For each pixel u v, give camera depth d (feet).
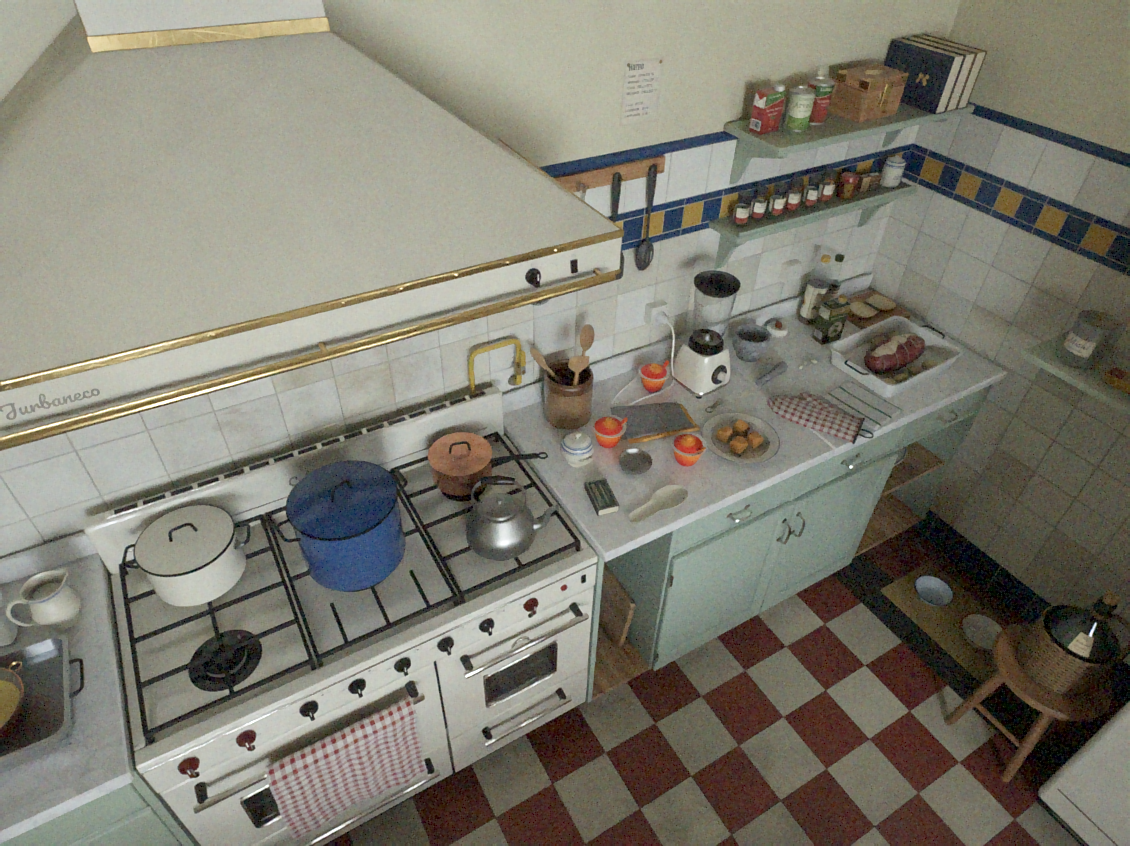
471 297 4.326
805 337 8.784
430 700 6.232
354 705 5.699
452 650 5.960
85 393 3.502
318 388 6.321
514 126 5.869
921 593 9.548
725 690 8.447
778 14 6.559
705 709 8.263
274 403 6.184
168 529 5.683
